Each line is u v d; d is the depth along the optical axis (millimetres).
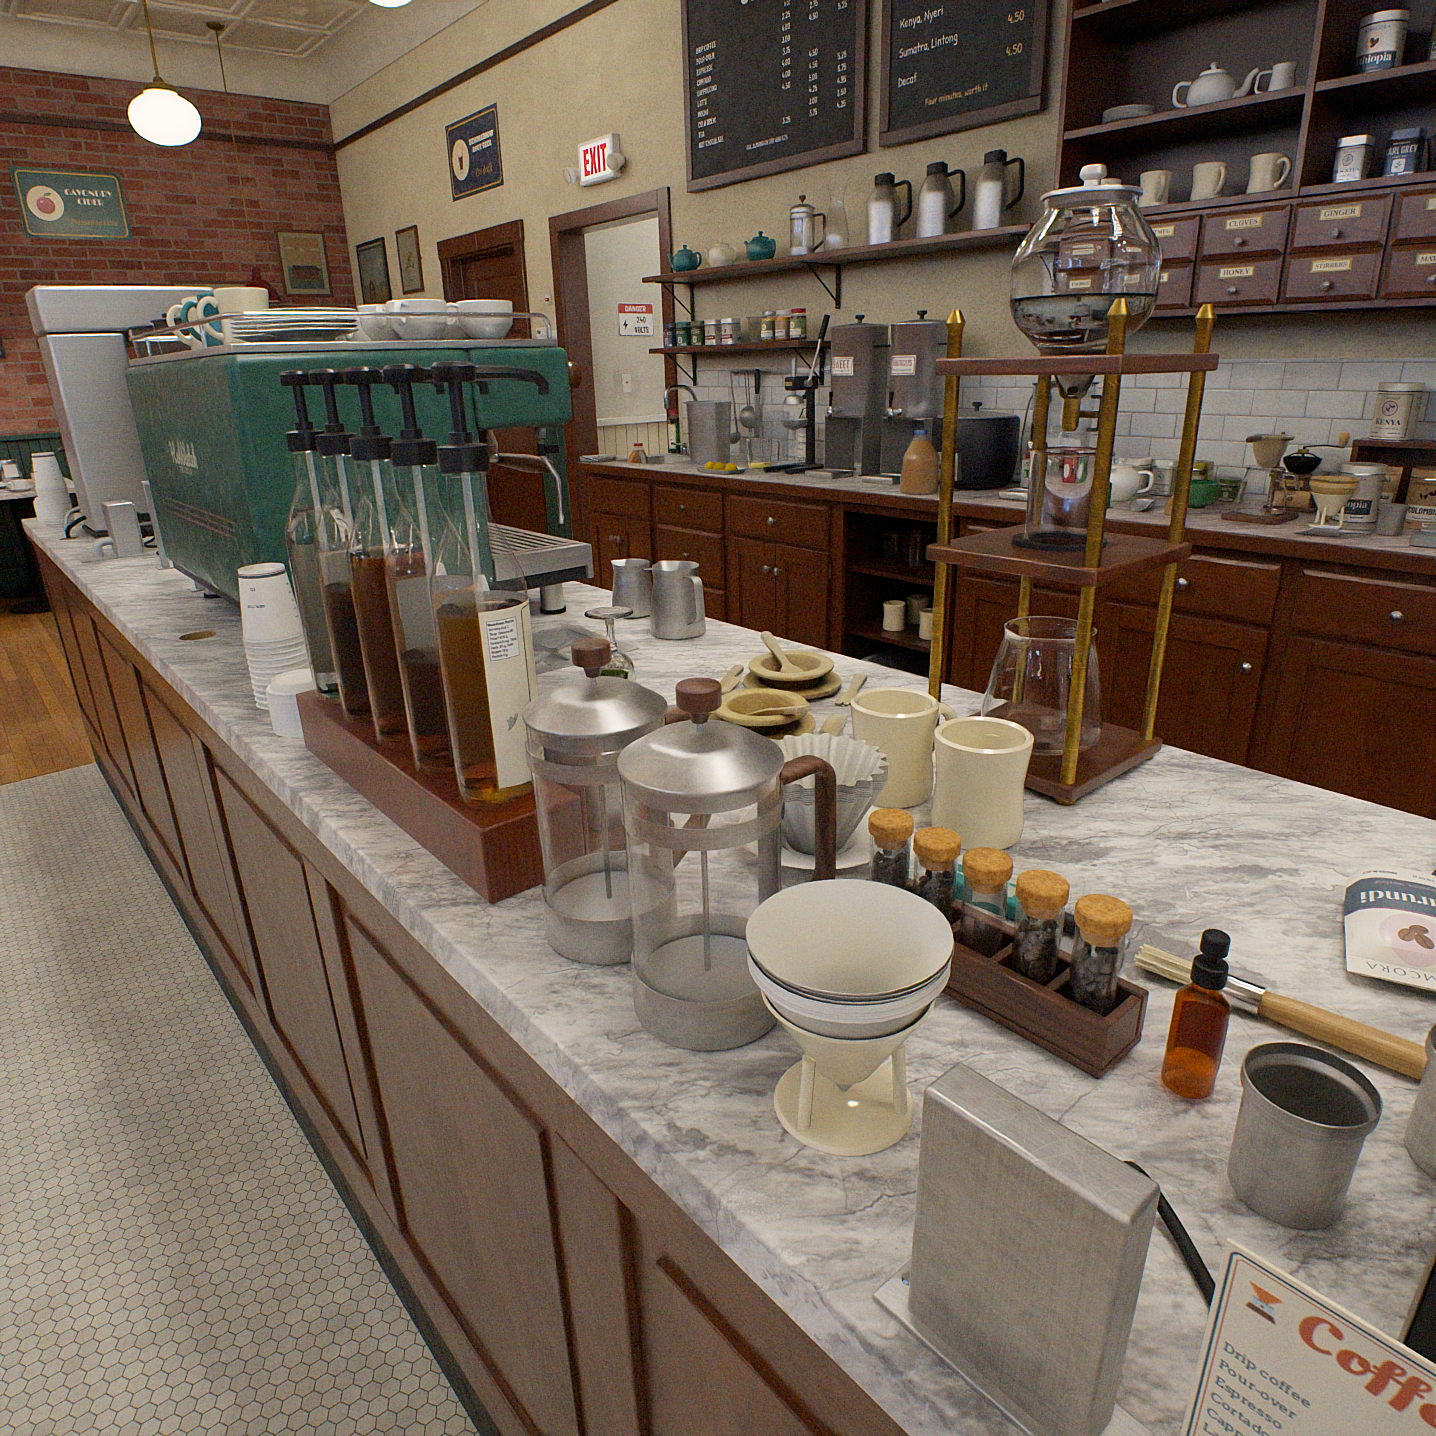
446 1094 922
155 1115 1797
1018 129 3133
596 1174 664
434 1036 901
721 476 3772
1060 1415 366
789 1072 574
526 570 1582
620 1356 721
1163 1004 630
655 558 4305
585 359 5574
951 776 822
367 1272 1470
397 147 6464
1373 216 2222
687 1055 598
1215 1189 488
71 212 6290
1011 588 2888
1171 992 642
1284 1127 446
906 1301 431
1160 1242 459
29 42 5876
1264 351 2743
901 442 3585
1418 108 2316
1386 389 2432
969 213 3350
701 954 655
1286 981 648
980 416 3094
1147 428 3065
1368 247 2256
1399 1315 417
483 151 5647
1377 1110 448
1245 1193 476
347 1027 1178
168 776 1943
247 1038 2006
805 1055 520
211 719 1275
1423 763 2159
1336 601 2208
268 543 1303
